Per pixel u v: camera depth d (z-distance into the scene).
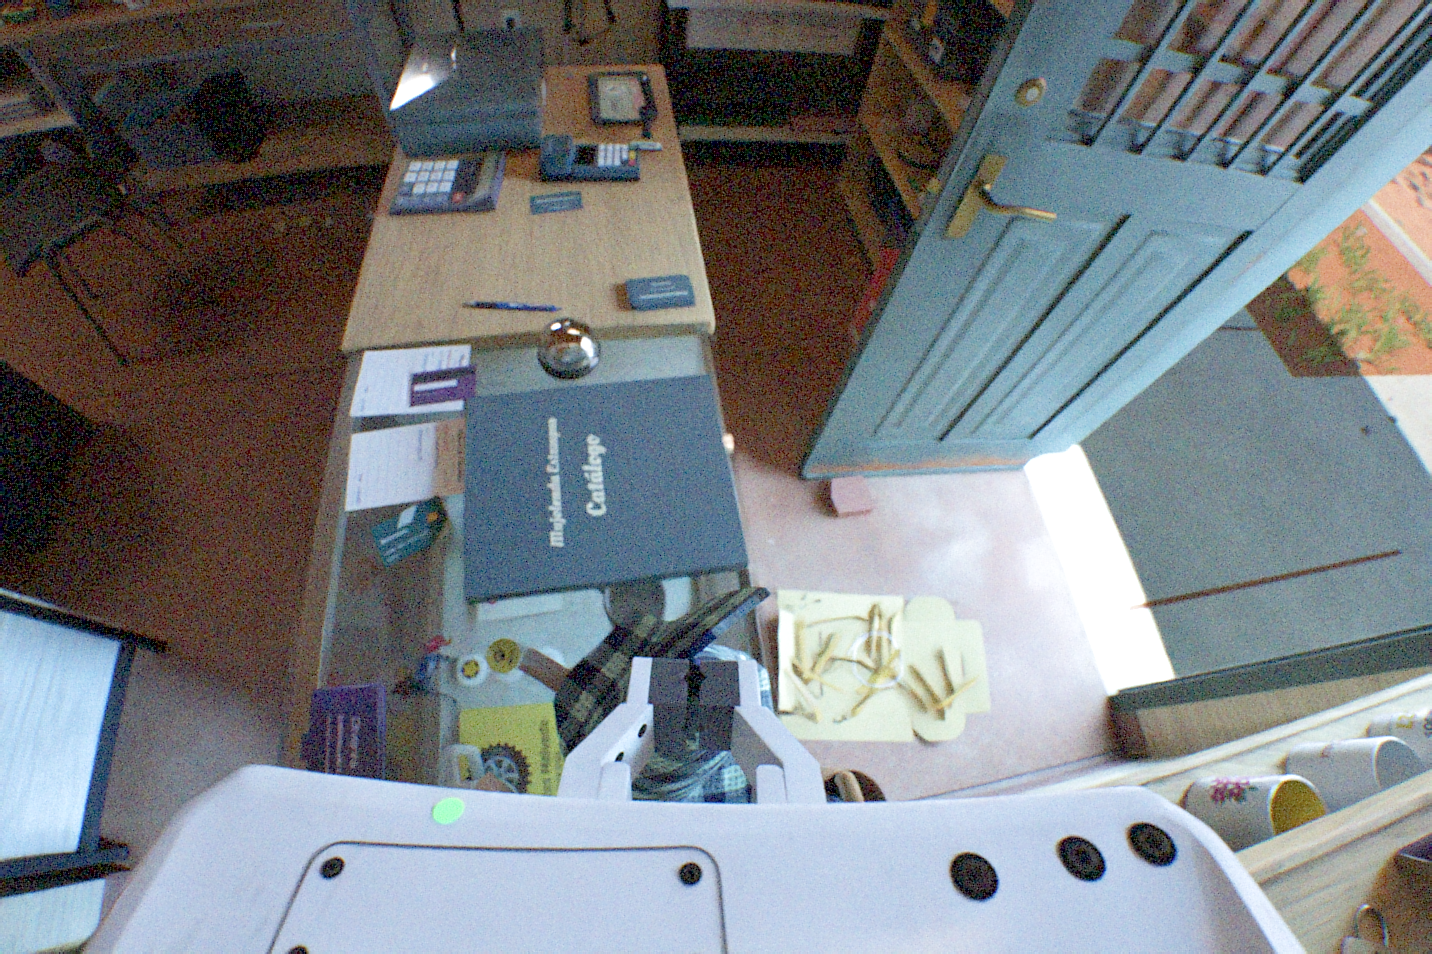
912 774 1.382
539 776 0.838
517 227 0.827
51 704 1.036
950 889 0.081
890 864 0.085
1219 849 0.080
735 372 1.918
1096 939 0.072
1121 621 1.605
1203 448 1.946
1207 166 0.782
